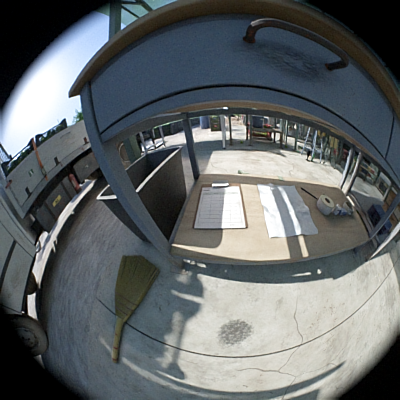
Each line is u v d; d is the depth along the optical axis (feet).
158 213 1.722
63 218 3.979
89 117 0.266
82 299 0.972
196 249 1.389
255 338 0.822
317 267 1.337
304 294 1.102
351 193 1.656
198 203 1.959
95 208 3.688
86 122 0.283
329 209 1.278
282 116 1.362
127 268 1.750
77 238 2.471
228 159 4.774
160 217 1.790
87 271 1.614
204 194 2.099
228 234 1.488
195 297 1.461
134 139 2.196
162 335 0.941
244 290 1.454
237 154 5.158
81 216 3.505
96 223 2.934
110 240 2.366
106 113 0.295
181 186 2.575
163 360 0.533
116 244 2.275
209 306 1.339
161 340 0.862
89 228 2.793
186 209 1.909
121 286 1.446
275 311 1.079
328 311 0.611
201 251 1.363
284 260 1.144
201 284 1.614
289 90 0.187
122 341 0.623
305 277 1.309
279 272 1.530
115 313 1.065
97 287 1.385
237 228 1.535
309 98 0.172
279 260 1.148
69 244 2.240
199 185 2.359
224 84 0.246
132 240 2.342
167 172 1.868
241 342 0.818
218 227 1.564
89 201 4.411
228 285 1.554
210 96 0.292
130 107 0.303
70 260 1.728
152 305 1.338
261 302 1.253
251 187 2.128
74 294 0.944
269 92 0.231
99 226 2.804
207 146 6.660
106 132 0.391
